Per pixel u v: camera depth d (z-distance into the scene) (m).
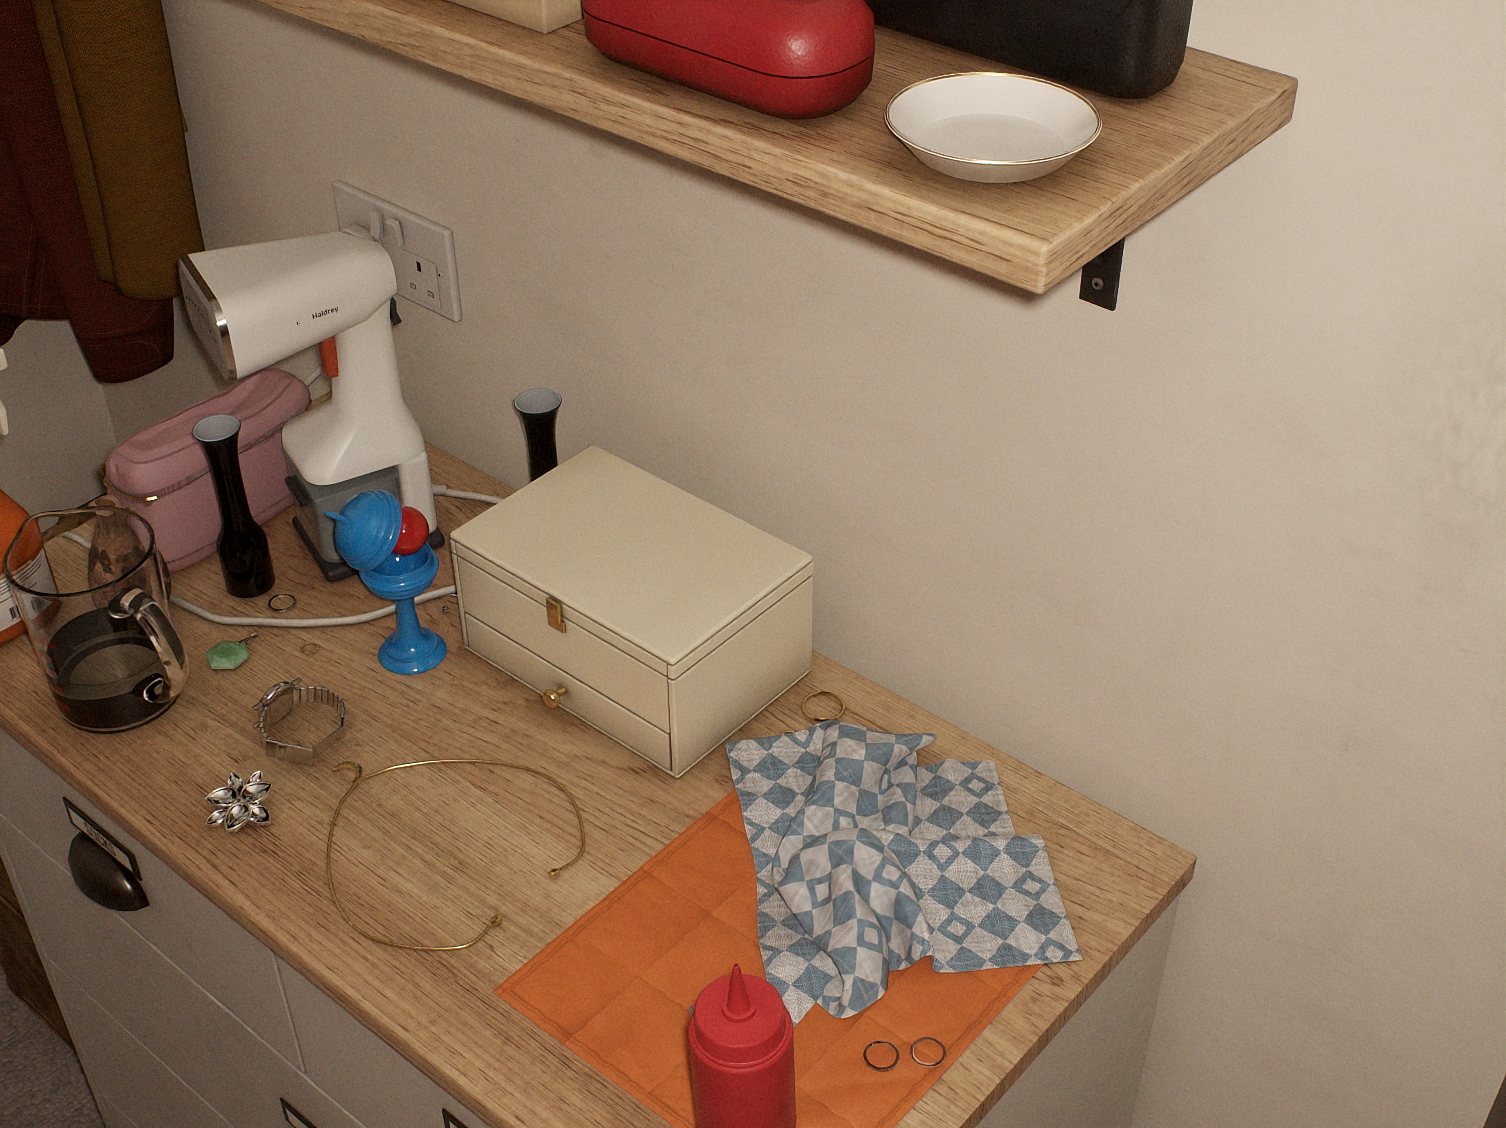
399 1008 1.115
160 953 1.394
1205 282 1.018
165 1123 1.648
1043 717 1.283
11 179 1.671
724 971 1.136
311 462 1.393
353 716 1.323
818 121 0.877
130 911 1.391
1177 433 1.083
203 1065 1.466
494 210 1.419
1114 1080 1.306
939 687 1.342
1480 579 0.992
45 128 1.638
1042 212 0.801
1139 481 1.121
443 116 1.404
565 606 1.258
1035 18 0.893
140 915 1.378
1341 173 0.931
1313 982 1.231
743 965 1.139
